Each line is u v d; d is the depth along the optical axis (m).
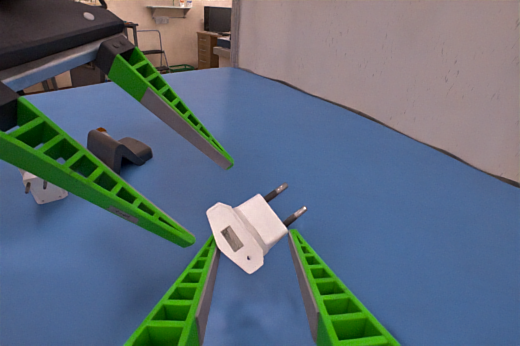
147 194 0.341
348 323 0.074
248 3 0.905
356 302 0.081
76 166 0.102
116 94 0.682
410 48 0.535
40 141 0.102
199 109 0.615
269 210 0.147
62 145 0.100
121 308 0.208
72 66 0.126
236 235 0.130
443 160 0.506
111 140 0.356
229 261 0.265
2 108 0.086
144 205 0.112
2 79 0.092
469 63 0.454
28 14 0.104
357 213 0.344
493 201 0.392
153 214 0.115
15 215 0.282
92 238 0.269
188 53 4.266
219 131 0.520
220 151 0.165
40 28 0.105
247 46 0.997
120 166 0.361
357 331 0.075
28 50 0.099
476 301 0.235
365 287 0.247
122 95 0.676
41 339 0.178
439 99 0.515
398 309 0.227
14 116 0.095
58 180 0.096
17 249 0.243
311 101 0.741
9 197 0.307
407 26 0.525
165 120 0.158
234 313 0.217
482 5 0.406
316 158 0.460
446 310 0.226
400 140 0.569
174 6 3.474
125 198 0.113
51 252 0.246
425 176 0.442
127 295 0.220
